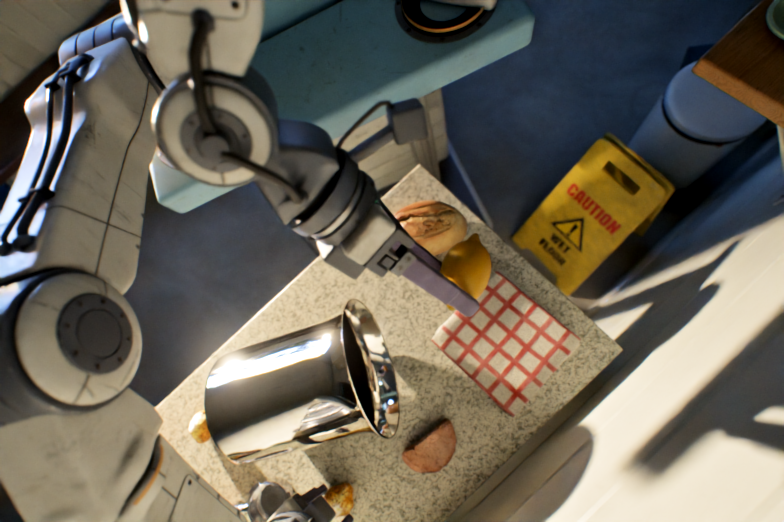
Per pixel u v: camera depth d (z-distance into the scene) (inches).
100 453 9.78
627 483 13.46
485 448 23.93
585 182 42.70
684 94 44.36
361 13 21.02
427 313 26.56
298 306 28.48
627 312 36.84
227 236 71.49
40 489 9.45
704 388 14.64
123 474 10.09
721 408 12.80
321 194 10.52
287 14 21.64
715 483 10.26
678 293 28.45
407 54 19.83
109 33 15.51
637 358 23.53
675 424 14.14
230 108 8.51
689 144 45.26
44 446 9.16
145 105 15.07
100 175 12.37
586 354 24.08
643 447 14.56
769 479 9.04
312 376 19.84
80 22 66.26
